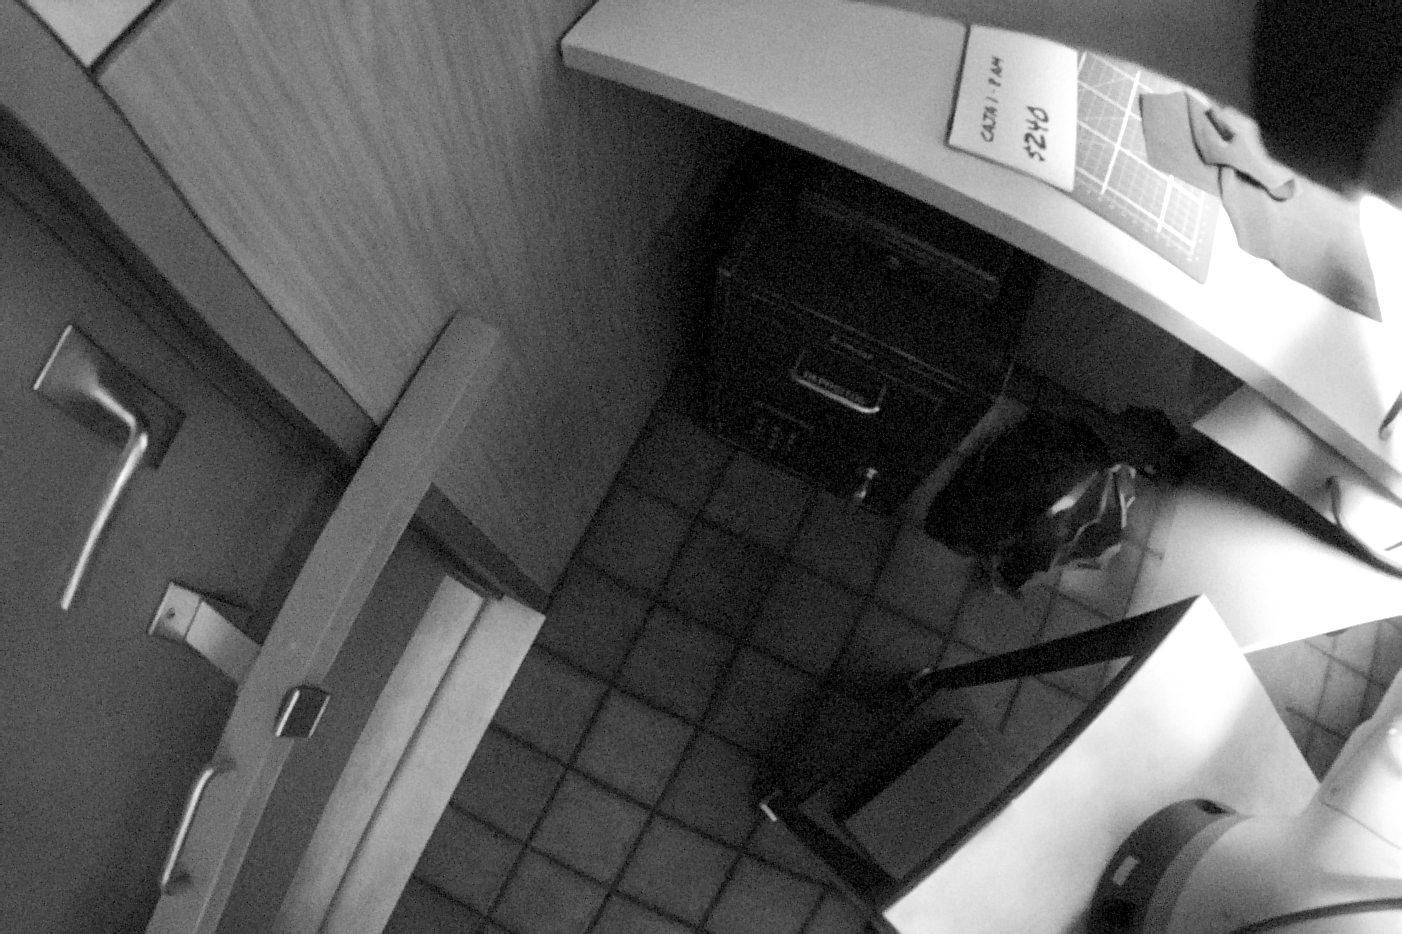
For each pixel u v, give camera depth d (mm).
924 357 905
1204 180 515
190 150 286
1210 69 103
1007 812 473
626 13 550
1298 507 957
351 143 399
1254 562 1041
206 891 458
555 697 1323
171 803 602
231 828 477
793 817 947
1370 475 475
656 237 1020
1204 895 338
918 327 917
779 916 1211
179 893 454
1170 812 453
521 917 1202
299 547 710
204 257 333
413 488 575
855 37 546
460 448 750
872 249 905
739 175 1268
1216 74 103
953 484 1446
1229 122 486
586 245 812
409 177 471
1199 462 1406
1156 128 527
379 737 1122
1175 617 529
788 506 1430
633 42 540
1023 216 498
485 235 604
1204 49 99
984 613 1374
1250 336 478
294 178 369
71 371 350
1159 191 508
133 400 416
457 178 525
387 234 480
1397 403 460
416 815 1247
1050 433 1165
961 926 448
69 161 222
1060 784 478
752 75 530
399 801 1253
